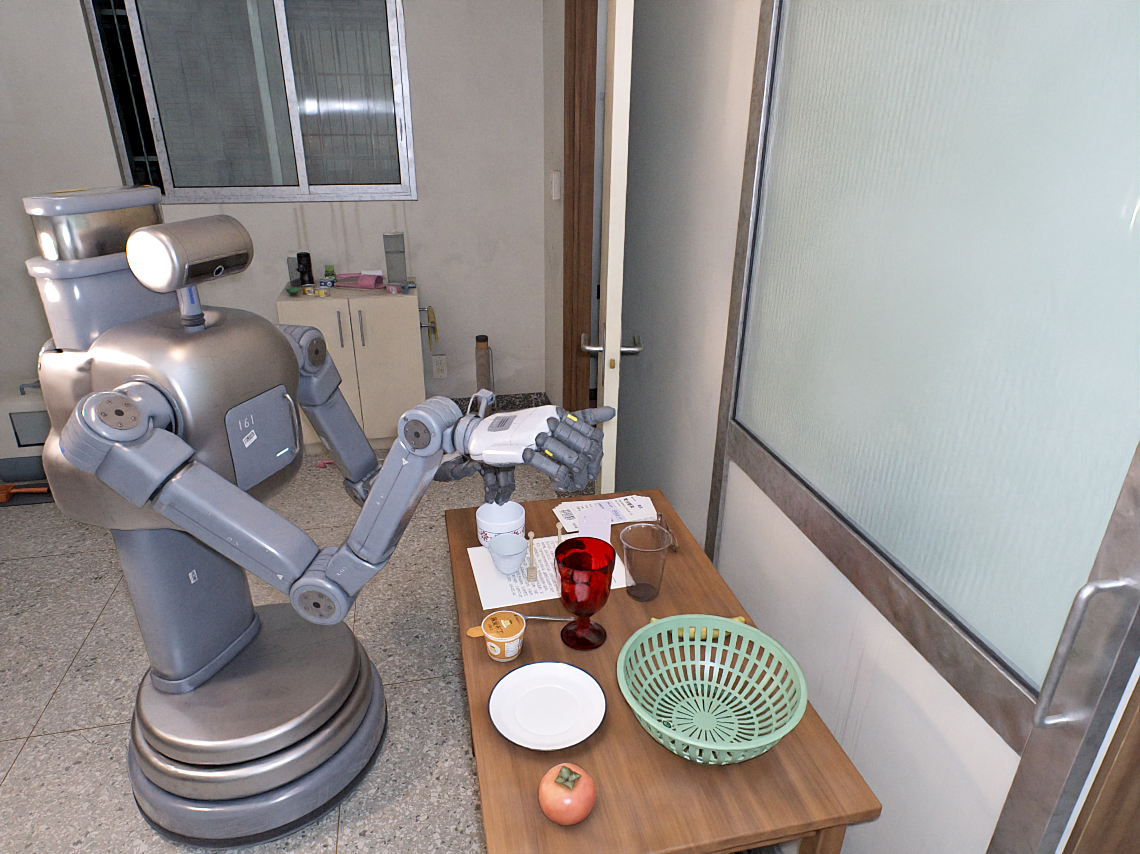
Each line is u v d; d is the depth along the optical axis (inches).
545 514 64.06
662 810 36.98
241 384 55.38
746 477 60.45
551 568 56.48
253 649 72.97
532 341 155.20
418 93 131.22
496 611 51.59
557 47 121.36
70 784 71.16
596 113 139.15
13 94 118.62
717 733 41.24
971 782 37.32
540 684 44.63
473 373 155.29
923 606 39.18
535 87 134.98
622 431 101.63
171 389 50.92
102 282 53.35
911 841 42.63
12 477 127.82
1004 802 35.20
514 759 39.82
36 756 74.20
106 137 123.78
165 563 62.81
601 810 36.95
